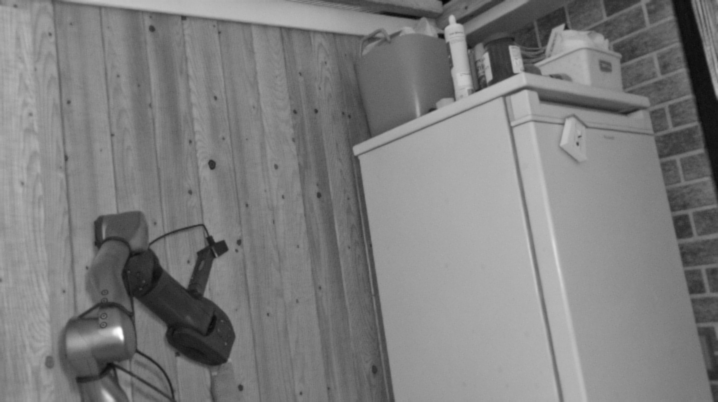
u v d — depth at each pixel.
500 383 1.356
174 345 1.062
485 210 1.380
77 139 1.292
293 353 1.516
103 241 0.885
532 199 1.284
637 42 1.800
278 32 1.695
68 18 1.333
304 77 1.721
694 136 1.683
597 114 1.472
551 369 1.257
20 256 1.137
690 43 1.702
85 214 1.270
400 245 1.597
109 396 0.765
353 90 1.833
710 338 1.657
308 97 1.716
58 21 1.318
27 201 1.163
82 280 1.240
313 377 1.538
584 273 1.291
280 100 1.651
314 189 1.662
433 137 1.500
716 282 1.646
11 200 1.146
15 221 1.143
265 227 1.539
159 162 1.396
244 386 1.416
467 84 1.522
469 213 1.416
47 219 1.223
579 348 1.222
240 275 1.467
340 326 1.623
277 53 1.678
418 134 1.540
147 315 1.308
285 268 1.552
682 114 1.706
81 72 1.326
